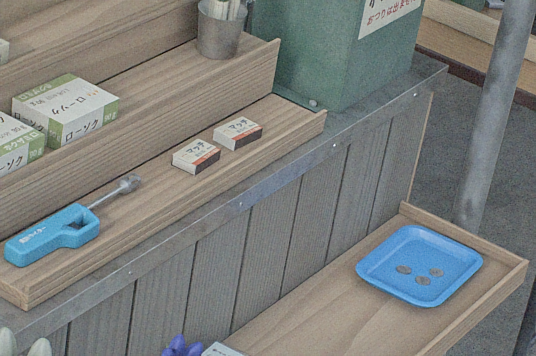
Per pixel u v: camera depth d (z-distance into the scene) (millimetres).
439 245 2389
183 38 2084
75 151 1810
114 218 1834
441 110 4095
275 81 2226
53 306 1708
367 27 2146
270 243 2121
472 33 2778
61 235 1755
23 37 1881
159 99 1923
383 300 2256
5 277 1703
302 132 2079
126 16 1949
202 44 2058
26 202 1769
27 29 1900
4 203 1734
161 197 1888
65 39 1867
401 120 2326
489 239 3590
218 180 1935
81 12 1962
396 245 2370
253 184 1989
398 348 2163
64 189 1823
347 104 2197
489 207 3712
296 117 2110
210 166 1967
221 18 2036
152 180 1918
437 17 2808
